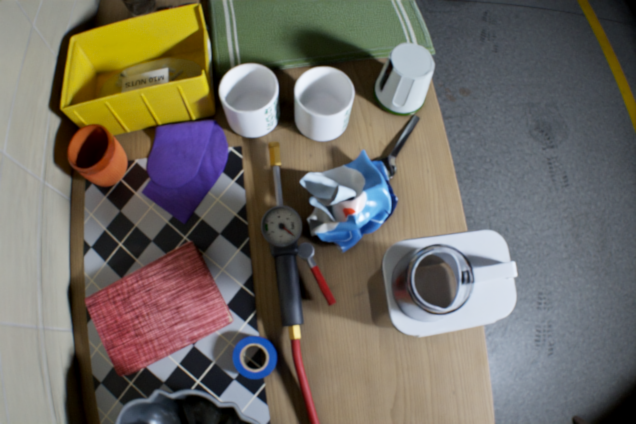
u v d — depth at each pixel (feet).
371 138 2.326
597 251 5.320
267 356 1.933
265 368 1.917
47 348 1.664
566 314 5.062
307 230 2.173
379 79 2.276
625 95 6.125
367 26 2.499
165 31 2.179
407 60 2.084
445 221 2.222
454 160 5.549
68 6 2.058
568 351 4.927
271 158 2.180
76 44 1.994
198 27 2.219
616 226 5.441
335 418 1.931
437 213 2.232
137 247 2.096
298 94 2.187
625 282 5.216
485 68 5.994
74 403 1.785
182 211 2.152
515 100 5.876
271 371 1.915
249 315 2.041
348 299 2.091
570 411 4.698
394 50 2.094
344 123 2.208
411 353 2.033
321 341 2.030
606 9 6.729
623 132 5.902
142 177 2.197
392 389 1.981
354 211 2.040
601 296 5.146
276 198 2.138
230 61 2.377
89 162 2.135
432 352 2.038
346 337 2.041
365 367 2.006
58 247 1.957
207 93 2.077
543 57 6.158
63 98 1.876
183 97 2.042
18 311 1.477
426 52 2.106
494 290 1.516
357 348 2.029
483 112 5.778
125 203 2.154
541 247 5.293
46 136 1.903
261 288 2.084
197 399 1.849
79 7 2.220
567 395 4.761
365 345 2.035
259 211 2.186
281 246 1.960
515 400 4.740
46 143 1.899
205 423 1.865
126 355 1.848
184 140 2.241
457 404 1.970
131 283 1.943
